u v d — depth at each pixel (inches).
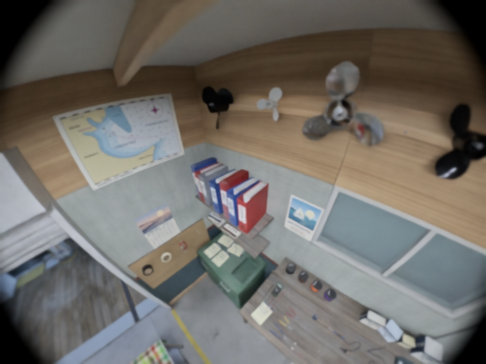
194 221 68.84
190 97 44.78
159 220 53.85
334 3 10.25
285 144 32.83
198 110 48.96
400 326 27.97
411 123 15.14
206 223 76.00
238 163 48.03
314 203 34.37
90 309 67.94
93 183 32.87
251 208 38.37
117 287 83.60
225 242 76.90
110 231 40.50
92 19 8.99
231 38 21.75
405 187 19.33
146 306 76.06
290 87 25.81
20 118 16.48
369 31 13.62
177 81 39.44
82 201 31.88
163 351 41.65
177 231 62.83
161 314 73.34
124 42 14.53
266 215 48.26
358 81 16.56
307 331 45.41
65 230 27.93
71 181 28.49
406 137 16.74
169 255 59.66
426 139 14.49
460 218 14.11
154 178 46.73
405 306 25.47
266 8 12.67
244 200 39.32
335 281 40.24
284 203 41.60
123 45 15.23
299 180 34.60
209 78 39.04
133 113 34.50
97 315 66.05
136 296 80.53
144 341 59.85
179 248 66.61
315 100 23.34
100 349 51.43
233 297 65.99
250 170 45.47
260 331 46.85
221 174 51.38
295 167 33.77
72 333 53.55
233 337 65.52
